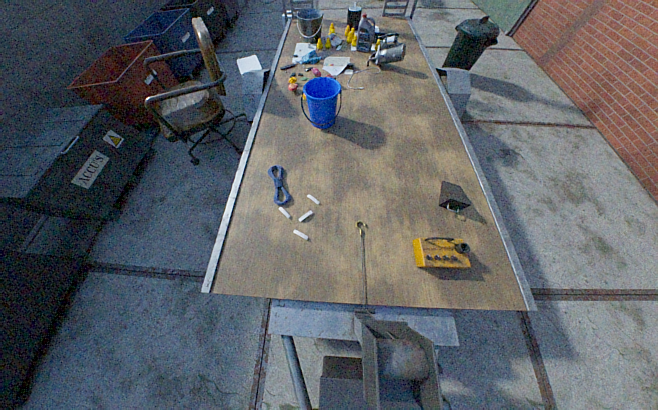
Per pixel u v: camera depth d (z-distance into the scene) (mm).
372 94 1487
